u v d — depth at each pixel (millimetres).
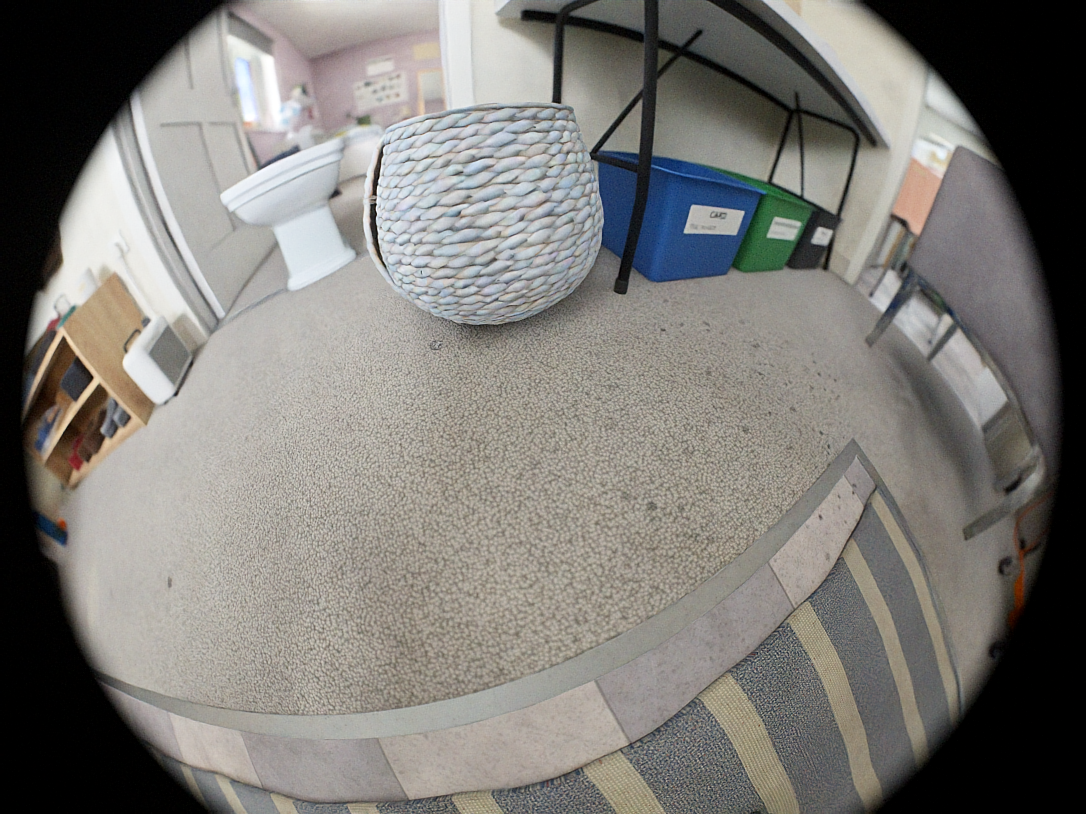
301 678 191
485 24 342
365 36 1550
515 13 308
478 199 299
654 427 409
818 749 104
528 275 384
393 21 1389
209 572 239
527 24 367
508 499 349
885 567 232
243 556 269
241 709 131
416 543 313
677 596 275
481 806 121
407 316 571
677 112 695
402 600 272
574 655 243
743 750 141
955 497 260
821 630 208
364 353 507
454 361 486
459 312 437
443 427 409
